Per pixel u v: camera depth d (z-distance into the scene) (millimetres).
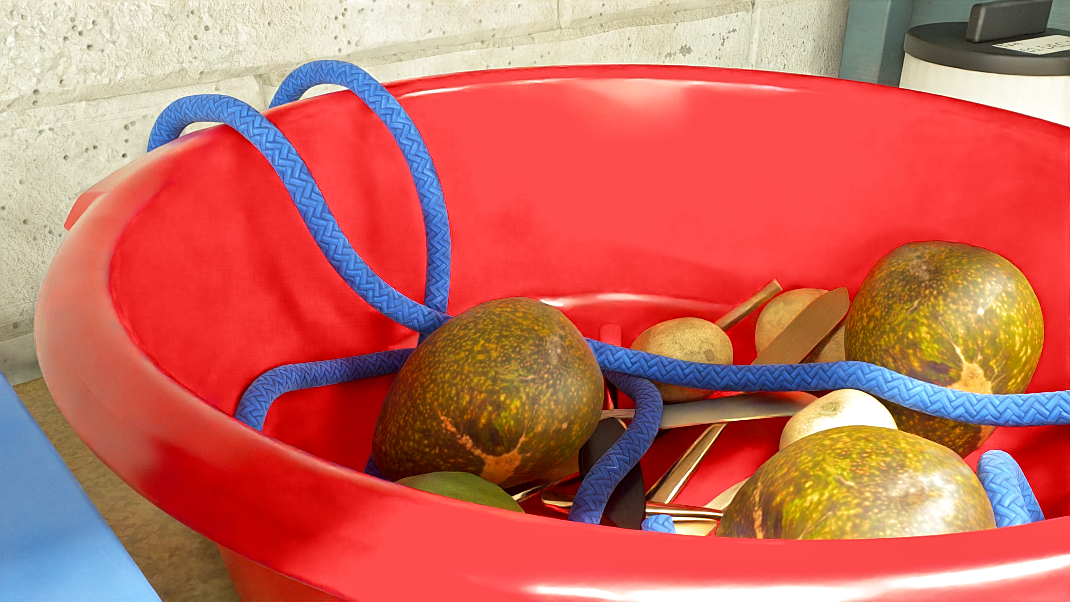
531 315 343
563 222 494
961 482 258
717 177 481
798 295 441
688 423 381
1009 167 389
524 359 331
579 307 507
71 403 202
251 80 523
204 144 354
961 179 409
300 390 410
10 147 454
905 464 261
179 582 336
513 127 472
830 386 365
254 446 174
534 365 331
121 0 463
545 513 365
